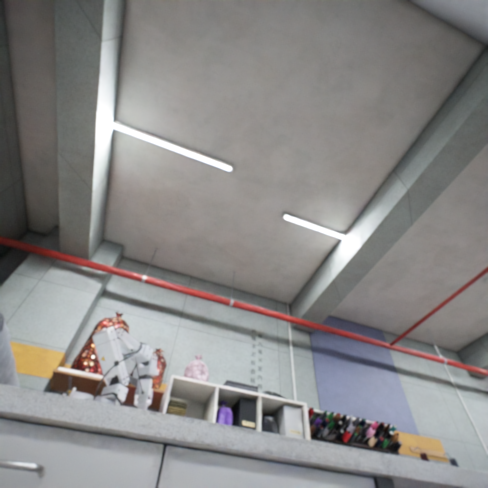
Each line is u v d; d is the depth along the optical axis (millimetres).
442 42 2227
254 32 2229
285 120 2623
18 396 456
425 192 2598
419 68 2338
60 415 458
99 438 473
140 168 2963
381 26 2179
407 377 4042
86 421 465
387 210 2768
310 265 3721
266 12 2151
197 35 2253
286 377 3365
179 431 501
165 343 3130
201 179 3017
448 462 3344
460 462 3403
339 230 3363
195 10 2159
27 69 2440
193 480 478
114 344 742
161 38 2273
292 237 3449
